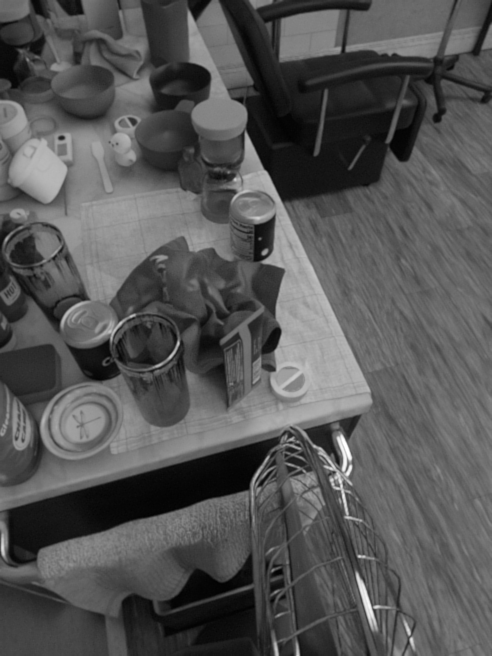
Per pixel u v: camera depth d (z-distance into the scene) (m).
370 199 2.143
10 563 0.544
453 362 1.669
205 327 0.608
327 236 2.014
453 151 2.335
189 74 0.970
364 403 0.602
